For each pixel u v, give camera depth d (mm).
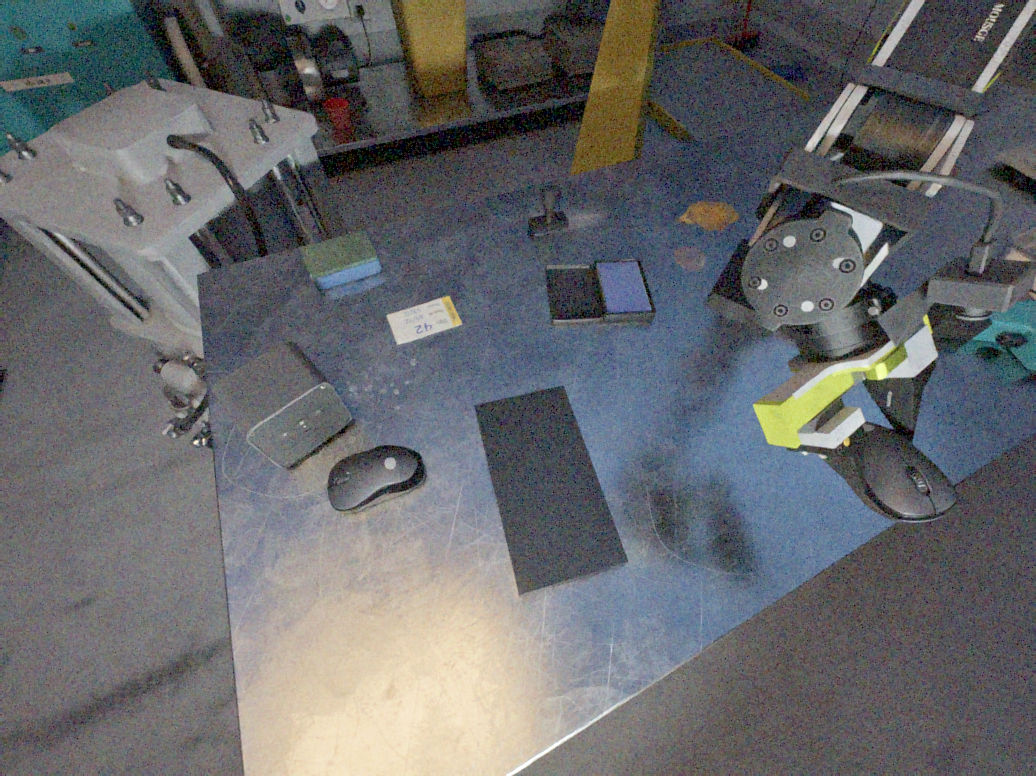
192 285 776
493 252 690
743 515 475
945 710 1073
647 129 2531
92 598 1146
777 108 2607
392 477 451
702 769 999
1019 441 535
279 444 452
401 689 382
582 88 2320
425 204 2088
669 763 1003
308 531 451
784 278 262
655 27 1251
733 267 667
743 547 456
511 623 412
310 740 361
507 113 2180
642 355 589
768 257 262
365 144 1996
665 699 1068
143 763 974
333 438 508
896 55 273
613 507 475
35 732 997
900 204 239
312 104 2101
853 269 242
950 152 241
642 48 1234
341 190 2127
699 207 770
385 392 544
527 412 504
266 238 923
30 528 1236
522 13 2609
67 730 1000
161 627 1116
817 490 493
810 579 442
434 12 1937
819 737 1037
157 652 1087
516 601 422
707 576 440
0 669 1058
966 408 559
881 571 1246
